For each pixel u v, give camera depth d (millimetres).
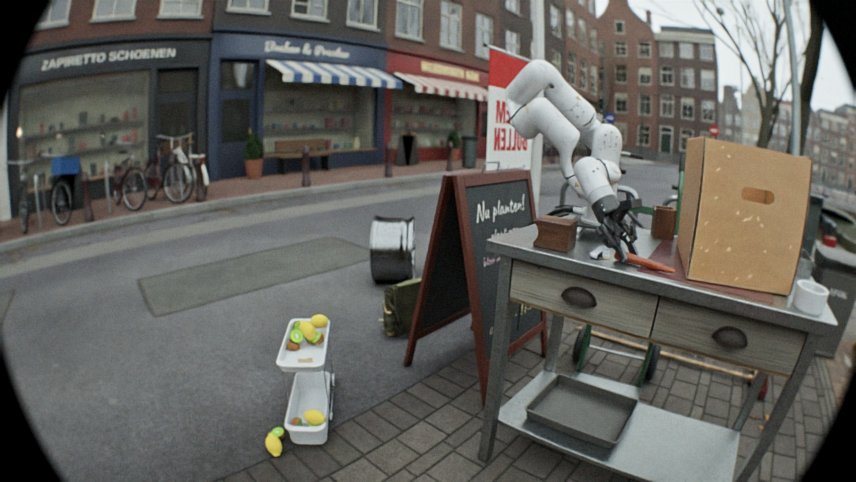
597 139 1121
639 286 845
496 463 1312
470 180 1620
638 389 1691
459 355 2102
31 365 1301
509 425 1271
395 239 2866
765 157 646
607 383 1774
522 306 1898
